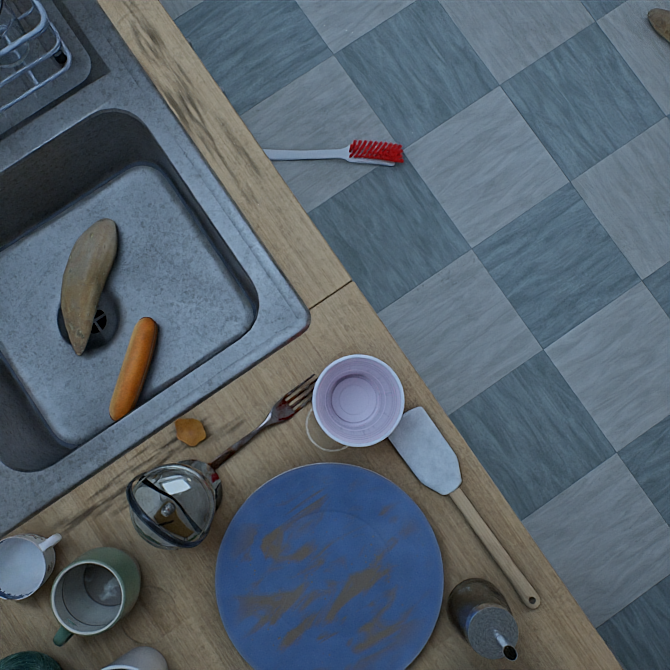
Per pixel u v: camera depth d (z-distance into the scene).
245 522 0.833
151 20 0.914
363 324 0.880
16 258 1.042
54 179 0.978
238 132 0.901
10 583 0.818
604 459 1.771
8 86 0.908
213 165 0.897
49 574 0.810
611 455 1.772
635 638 1.732
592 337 1.799
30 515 0.851
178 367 1.029
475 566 0.855
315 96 1.850
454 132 1.845
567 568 1.745
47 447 0.986
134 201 1.052
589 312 1.805
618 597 1.740
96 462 0.857
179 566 0.851
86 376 1.029
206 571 0.851
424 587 0.830
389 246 1.815
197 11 1.867
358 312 0.882
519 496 1.760
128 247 1.047
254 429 0.857
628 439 1.776
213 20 1.866
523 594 0.841
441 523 0.859
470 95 1.855
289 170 1.830
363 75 1.857
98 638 0.842
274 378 0.873
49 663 0.785
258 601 0.833
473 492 0.863
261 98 1.847
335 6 1.873
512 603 0.851
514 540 0.858
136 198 1.052
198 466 0.853
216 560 0.852
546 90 1.859
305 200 1.824
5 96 0.906
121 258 1.045
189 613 0.846
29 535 0.808
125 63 0.905
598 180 1.838
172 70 0.908
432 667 0.843
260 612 0.831
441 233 1.820
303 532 0.844
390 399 0.795
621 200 1.833
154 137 0.898
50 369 1.029
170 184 1.050
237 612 0.825
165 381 1.027
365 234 1.817
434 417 0.871
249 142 0.900
